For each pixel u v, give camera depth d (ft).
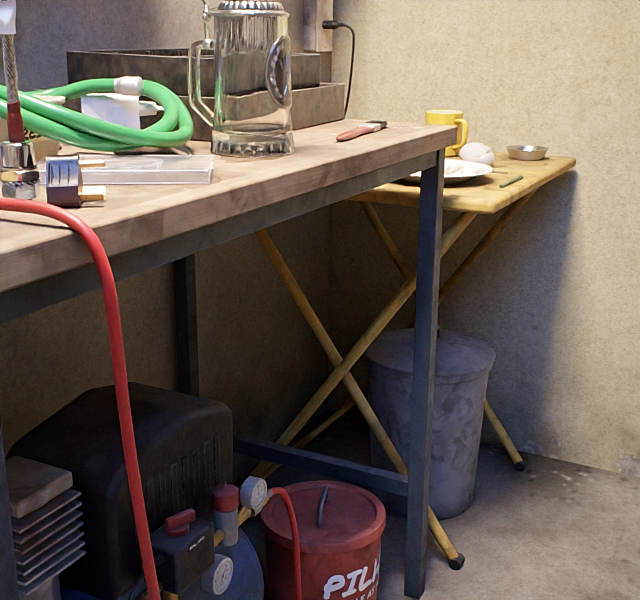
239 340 6.495
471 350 6.115
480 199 4.790
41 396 4.769
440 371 5.810
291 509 4.422
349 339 7.727
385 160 3.865
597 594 5.422
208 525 3.657
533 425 7.136
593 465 6.988
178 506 3.780
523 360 7.035
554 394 6.988
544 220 6.676
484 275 7.006
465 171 5.498
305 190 3.260
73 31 4.600
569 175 6.507
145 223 2.465
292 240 6.991
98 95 3.678
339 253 7.557
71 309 4.880
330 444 7.334
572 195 6.533
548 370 6.961
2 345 4.473
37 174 2.496
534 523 6.191
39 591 3.354
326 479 6.769
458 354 6.021
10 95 2.432
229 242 6.191
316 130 4.362
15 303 2.161
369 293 7.521
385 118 7.056
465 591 5.441
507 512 6.329
